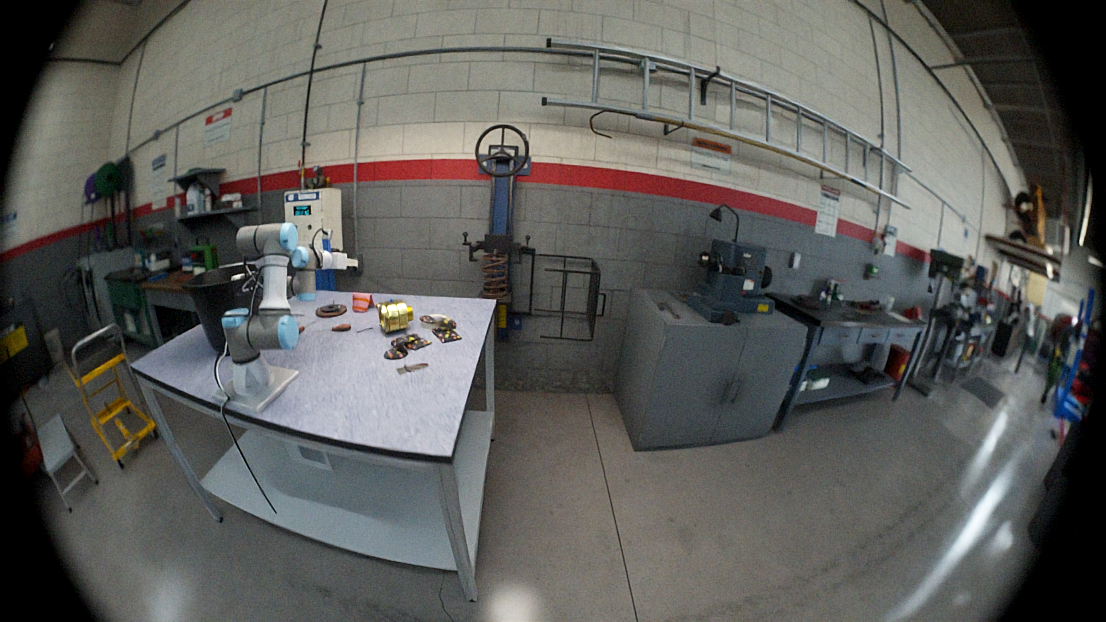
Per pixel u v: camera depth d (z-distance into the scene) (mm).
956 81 1290
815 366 2237
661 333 1533
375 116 1696
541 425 1954
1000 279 2322
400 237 1945
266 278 605
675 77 1682
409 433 624
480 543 1116
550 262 2030
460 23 1537
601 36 1598
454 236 1959
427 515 1007
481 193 1887
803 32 1495
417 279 2033
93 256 1125
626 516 1296
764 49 1580
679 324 1485
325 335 1008
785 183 1893
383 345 997
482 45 1597
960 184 1790
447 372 885
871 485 1153
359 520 908
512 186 1811
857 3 1247
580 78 1687
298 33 1416
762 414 1696
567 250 2011
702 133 1797
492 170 1745
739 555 1002
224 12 1160
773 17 1480
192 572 439
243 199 1771
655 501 1378
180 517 628
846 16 1367
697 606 805
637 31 1583
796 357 1582
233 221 1700
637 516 1293
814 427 1823
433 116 1726
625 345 2132
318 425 583
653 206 1940
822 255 2065
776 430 1841
